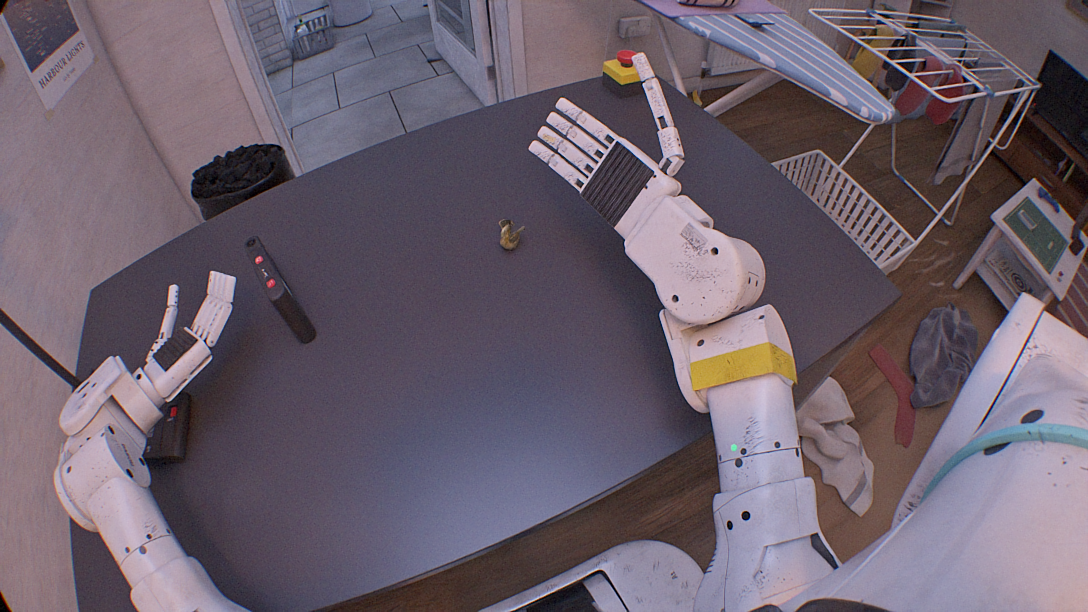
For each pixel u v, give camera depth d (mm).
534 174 747
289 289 586
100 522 267
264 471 470
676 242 406
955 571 57
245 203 754
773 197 709
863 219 1586
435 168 768
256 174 1213
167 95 1241
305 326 553
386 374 546
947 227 1794
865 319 567
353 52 2960
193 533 414
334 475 471
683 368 424
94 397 330
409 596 1055
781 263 628
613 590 742
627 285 612
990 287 1413
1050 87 1599
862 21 2426
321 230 695
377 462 482
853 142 2167
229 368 551
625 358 551
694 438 489
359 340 575
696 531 1143
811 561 316
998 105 1081
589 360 551
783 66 805
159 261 683
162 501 433
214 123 1436
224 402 521
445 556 423
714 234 384
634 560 781
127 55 1034
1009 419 86
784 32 918
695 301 398
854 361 1412
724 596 311
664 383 530
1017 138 1963
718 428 393
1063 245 1168
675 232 406
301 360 558
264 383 538
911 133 2280
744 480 353
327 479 468
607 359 551
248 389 533
